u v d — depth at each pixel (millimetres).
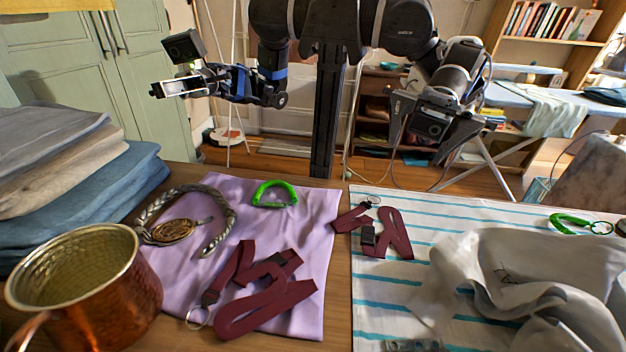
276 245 369
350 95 2429
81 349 218
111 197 384
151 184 454
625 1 1672
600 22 1819
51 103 430
